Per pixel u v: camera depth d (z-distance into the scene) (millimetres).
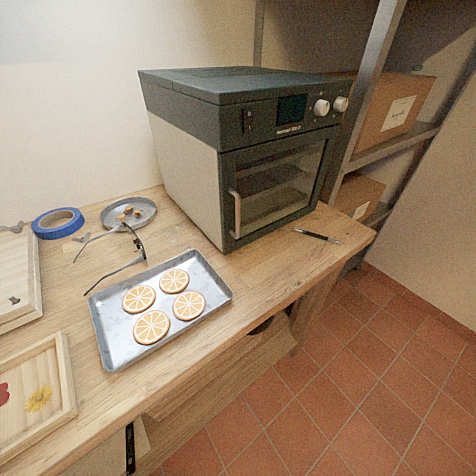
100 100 559
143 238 562
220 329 386
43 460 263
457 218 1063
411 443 912
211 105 312
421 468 858
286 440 913
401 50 992
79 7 458
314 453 885
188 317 393
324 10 788
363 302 1407
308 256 522
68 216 619
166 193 730
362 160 683
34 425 283
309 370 1110
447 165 1017
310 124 427
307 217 639
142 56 561
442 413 987
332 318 1323
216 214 449
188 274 473
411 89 695
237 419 962
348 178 1113
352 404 1008
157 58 581
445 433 936
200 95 325
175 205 677
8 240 481
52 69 483
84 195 657
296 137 424
